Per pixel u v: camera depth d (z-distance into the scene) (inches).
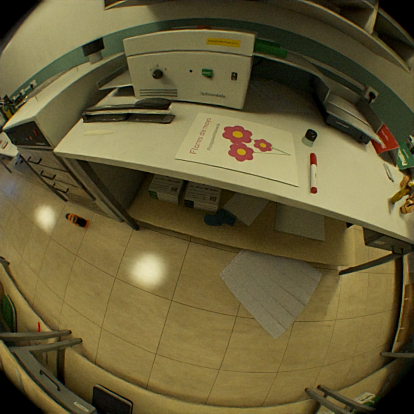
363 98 20.49
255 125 18.06
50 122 15.46
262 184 14.22
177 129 17.36
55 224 46.94
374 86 16.31
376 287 37.62
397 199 12.74
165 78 16.79
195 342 34.02
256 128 17.78
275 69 24.90
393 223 12.66
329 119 19.12
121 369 26.88
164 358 30.90
